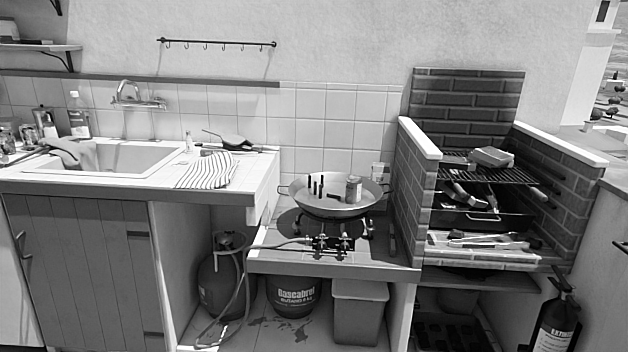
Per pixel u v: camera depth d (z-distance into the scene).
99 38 1.790
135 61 1.818
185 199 1.348
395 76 1.761
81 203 1.394
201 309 1.940
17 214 1.431
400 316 1.545
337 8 1.672
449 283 1.484
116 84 1.854
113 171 1.748
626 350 0.981
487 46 1.688
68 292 1.555
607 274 1.188
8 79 1.882
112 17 1.751
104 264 1.490
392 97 1.786
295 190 1.686
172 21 1.739
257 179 1.456
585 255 1.290
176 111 1.883
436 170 1.252
